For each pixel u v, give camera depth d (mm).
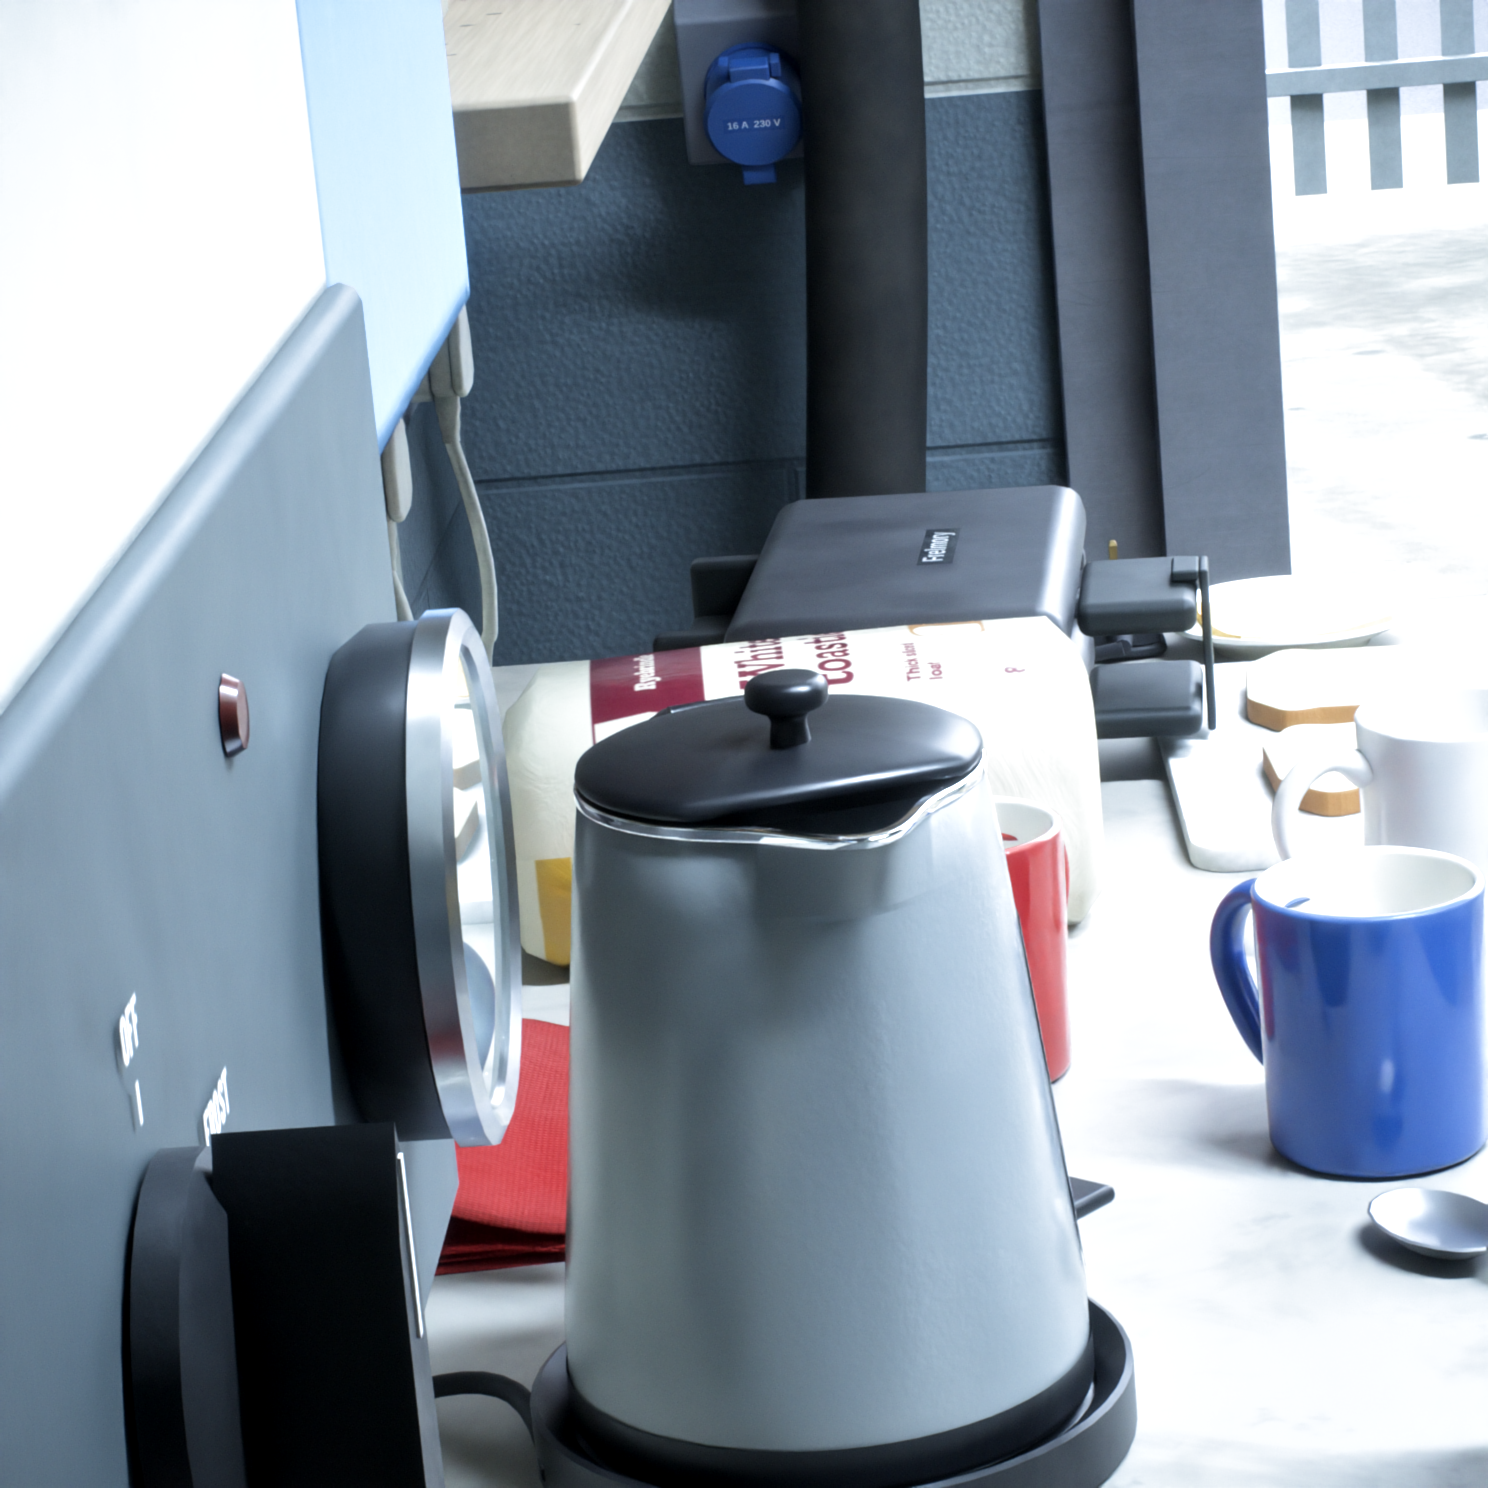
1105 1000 1660
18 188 338
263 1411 338
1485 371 7266
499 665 2711
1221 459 2586
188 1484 327
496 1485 1287
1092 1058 1599
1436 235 8618
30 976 305
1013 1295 1230
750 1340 1211
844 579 1911
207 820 378
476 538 2114
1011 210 2622
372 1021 438
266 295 455
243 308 440
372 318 791
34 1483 295
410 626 456
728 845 1188
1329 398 7157
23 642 328
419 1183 494
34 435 337
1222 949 1528
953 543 1959
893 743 1221
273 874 410
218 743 386
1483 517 6247
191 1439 326
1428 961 1437
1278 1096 1474
